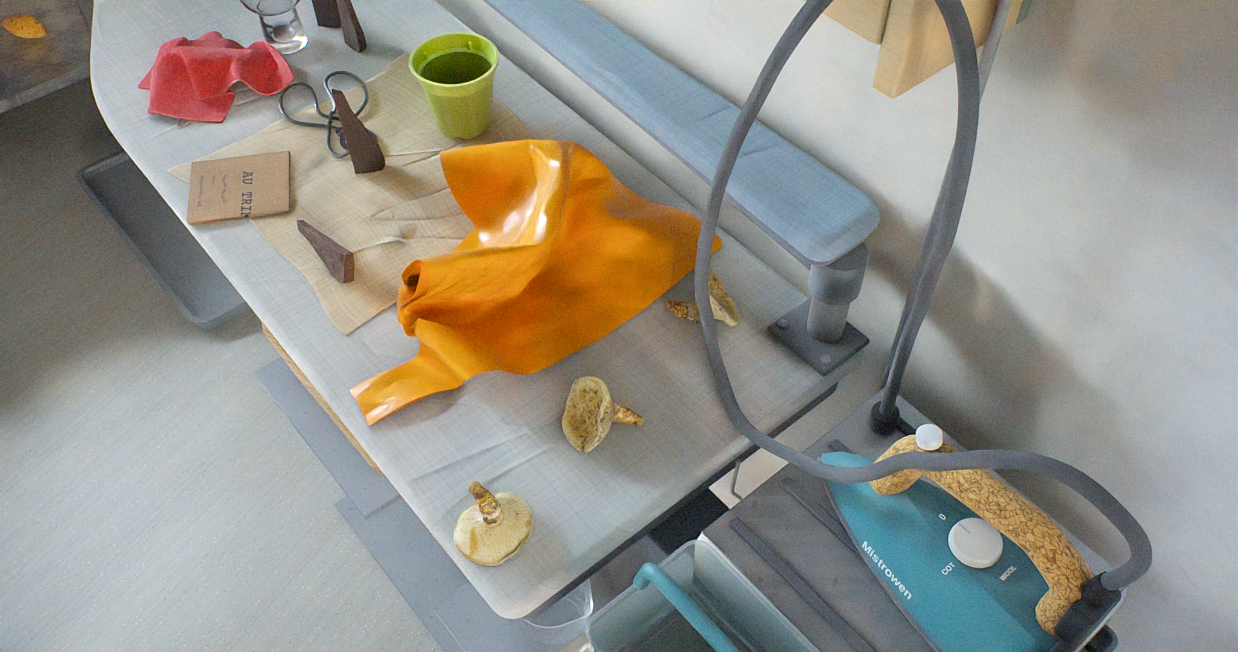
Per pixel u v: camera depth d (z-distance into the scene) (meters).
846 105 0.873
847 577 0.802
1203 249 0.677
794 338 0.943
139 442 1.950
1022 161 0.757
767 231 0.927
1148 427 0.795
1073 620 0.668
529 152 0.992
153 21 1.268
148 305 2.164
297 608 1.740
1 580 1.772
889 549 0.770
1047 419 0.880
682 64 1.029
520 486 0.854
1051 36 0.683
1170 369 0.749
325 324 0.964
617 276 0.989
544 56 1.246
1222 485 0.767
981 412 0.945
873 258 0.952
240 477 1.901
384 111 1.159
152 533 1.829
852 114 0.873
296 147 1.119
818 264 0.856
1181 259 0.694
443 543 0.829
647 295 0.978
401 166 1.100
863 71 0.837
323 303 0.979
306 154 1.112
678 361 0.936
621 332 0.958
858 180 0.911
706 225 0.819
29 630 1.716
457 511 0.840
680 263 0.995
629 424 0.893
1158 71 0.637
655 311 0.974
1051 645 0.696
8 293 2.185
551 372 0.929
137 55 1.225
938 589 0.738
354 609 1.739
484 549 0.806
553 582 0.803
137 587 1.764
